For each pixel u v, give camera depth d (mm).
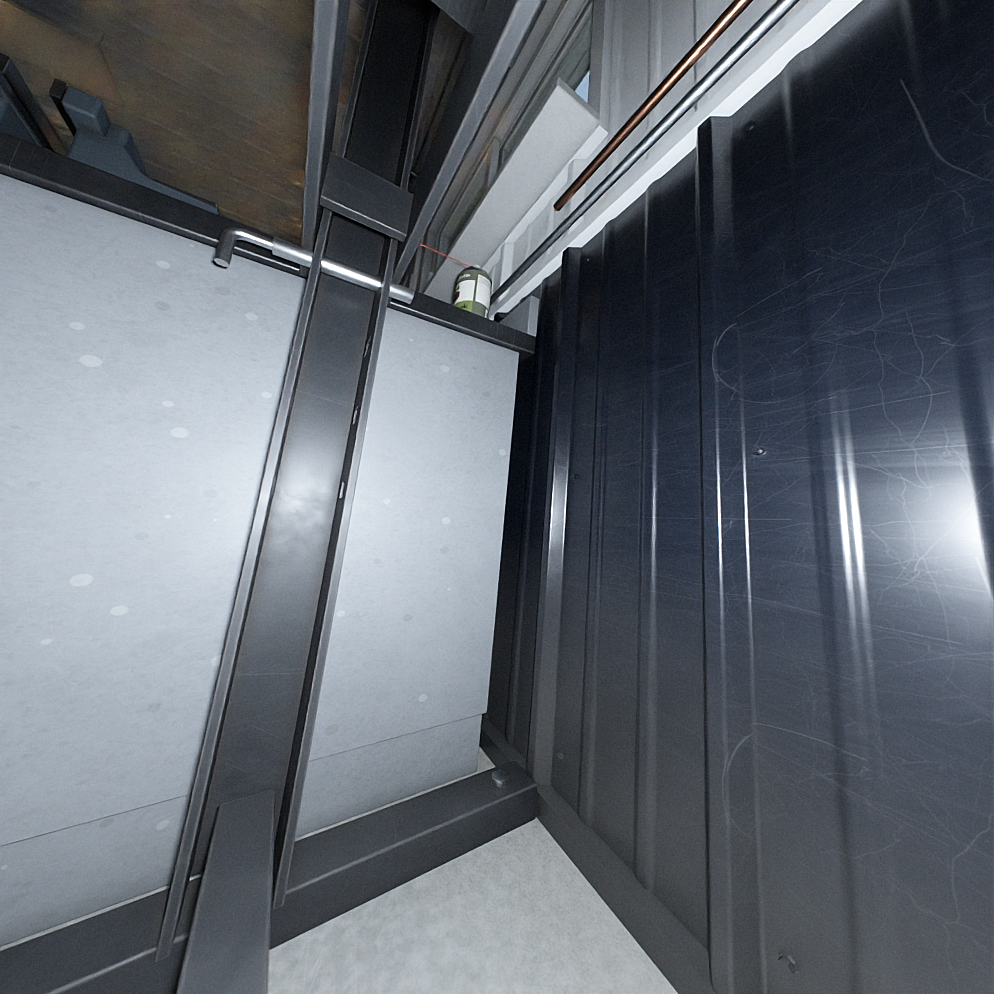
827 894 224
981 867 181
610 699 383
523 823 403
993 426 200
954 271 224
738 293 342
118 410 337
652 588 362
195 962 189
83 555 315
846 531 245
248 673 331
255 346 402
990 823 181
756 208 342
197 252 383
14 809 280
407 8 510
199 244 385
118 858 308
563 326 552
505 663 554
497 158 1121
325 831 343
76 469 318
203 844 302
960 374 215
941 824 193
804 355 286
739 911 250
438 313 517
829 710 238
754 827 259
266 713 334
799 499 273
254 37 2158
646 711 343
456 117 262
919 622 212
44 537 304
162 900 277
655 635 352
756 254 334
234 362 390
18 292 312
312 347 392
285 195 3241
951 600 204
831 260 282
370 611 433
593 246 552
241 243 396
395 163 471
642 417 412
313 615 363
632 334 450
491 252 850
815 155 305
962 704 194
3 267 309
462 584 501
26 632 293
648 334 424
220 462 373
